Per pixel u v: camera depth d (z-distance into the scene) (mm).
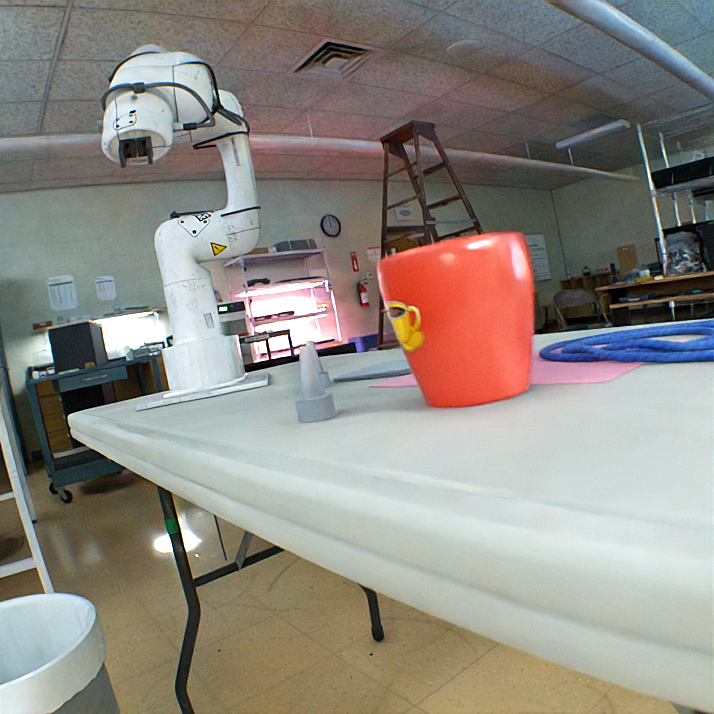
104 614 1620
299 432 376
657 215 3362
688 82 4162
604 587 127
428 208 4778
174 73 542
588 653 135
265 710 1066
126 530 2497
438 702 1008
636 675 123
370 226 8014
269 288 6795
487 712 946
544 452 225
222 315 5921
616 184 9815
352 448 300
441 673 1104
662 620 115
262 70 3910
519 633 155
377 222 8099
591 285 10591
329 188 7591
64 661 652
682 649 113
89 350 3798
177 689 953
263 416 484
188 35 3161
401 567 200
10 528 2777
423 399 420
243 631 1428
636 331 555
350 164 7040
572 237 10897
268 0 2955
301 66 4048
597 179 10116
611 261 10301
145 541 2303
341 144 5042
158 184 6104
